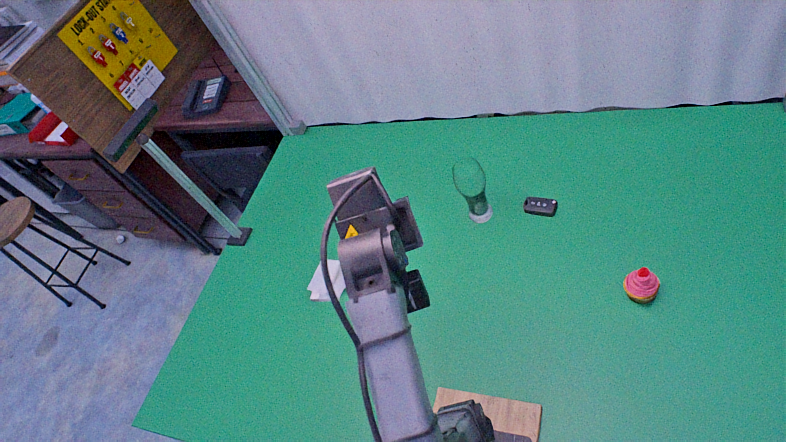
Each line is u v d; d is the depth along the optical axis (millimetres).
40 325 2901
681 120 1212
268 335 1226
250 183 1987
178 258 2861
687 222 1053
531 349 1000
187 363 1254
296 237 1392
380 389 521
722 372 869
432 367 1044
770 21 1019
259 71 1516
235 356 1220
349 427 1024
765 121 1136
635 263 1037
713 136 1157
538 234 1152
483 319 1071
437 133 1460
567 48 1193
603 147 1239
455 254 1192
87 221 3202
